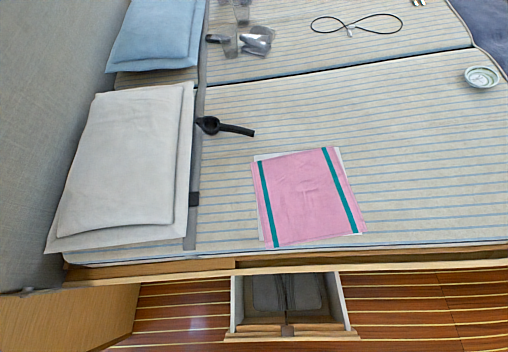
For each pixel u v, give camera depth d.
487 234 0.516
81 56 0.829
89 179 0.556
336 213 0.563
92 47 0.887
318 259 0.675
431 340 0.873
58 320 0.693
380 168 0.603
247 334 0.696
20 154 0.599
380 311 0.930
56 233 0.580
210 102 0.789
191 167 0.675
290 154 0.657
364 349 0.885
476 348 0.845
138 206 0.539
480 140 0.604
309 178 0.614
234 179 0.647
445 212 0.538
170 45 0.810
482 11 0.796
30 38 0.652
